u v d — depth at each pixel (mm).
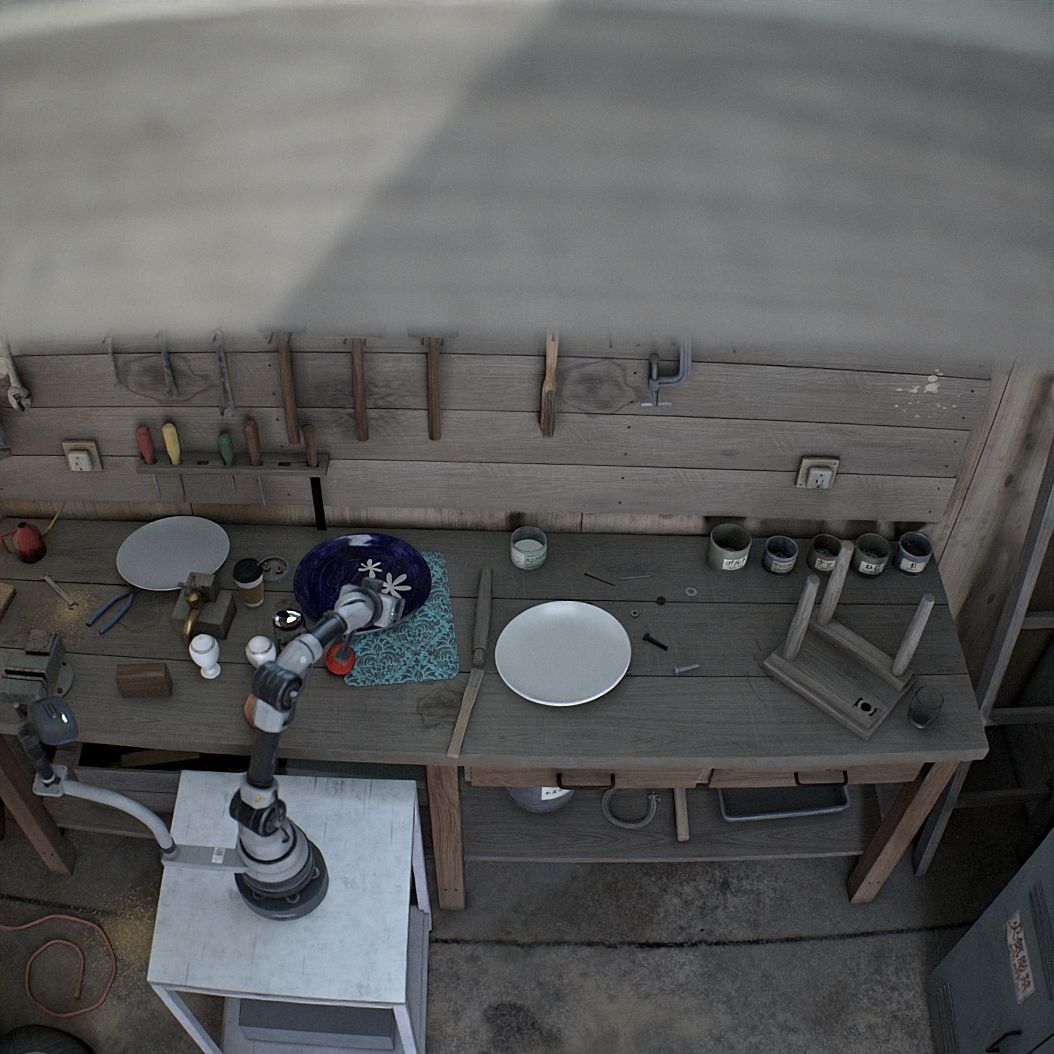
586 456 2362
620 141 330
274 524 2532
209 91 314
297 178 338
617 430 2310
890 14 307
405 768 2681
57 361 2158
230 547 2471
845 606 2412
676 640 2329
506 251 359
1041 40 311
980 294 367
